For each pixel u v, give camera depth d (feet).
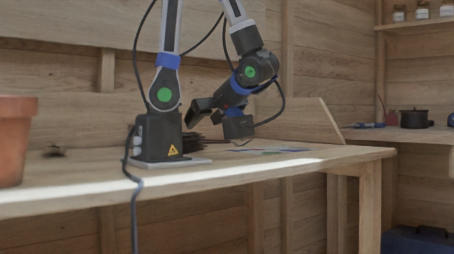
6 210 1.317
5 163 1.482
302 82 5.694
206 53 4.219
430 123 6.345
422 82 6.861
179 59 2.465
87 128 3.190
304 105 4.332
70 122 3.072
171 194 1.934
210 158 2.852
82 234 3.216
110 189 1.683
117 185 1.766
